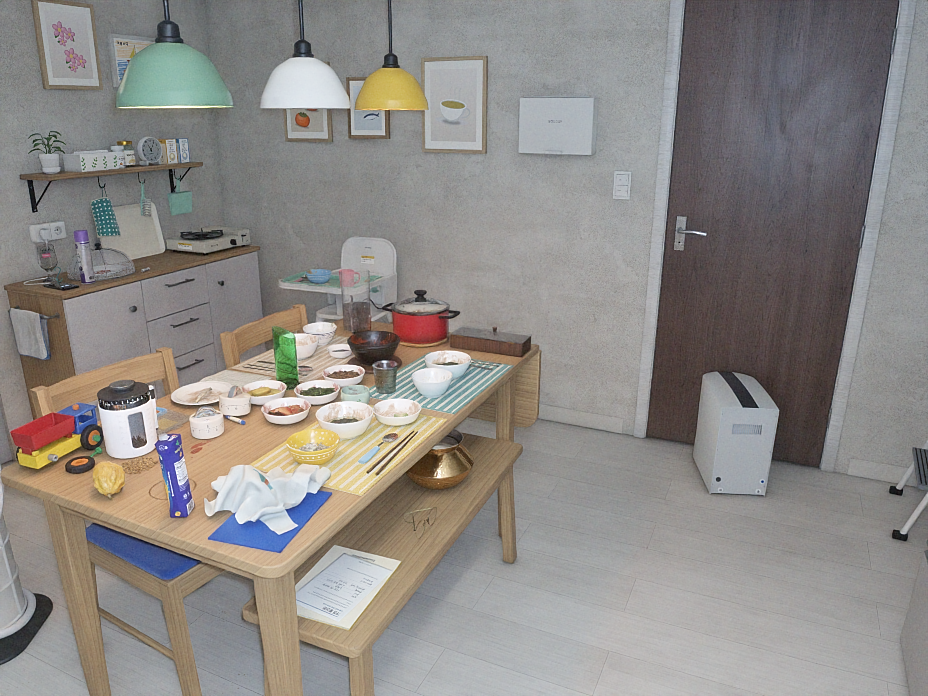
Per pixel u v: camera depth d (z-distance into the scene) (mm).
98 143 3287
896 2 2490
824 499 2847
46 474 1506
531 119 3108
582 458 3197
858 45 2581
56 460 1518
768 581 2338
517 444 2344
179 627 1692
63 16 3004
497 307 3541
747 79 2776
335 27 3466
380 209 3661
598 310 3323
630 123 3015
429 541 1804
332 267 3897
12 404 3073
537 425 3538
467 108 3283
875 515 2726
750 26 2716
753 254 2961
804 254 2876
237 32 3714
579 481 2995
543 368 3532
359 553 1741
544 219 3304
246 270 3800
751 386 2947
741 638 2077
